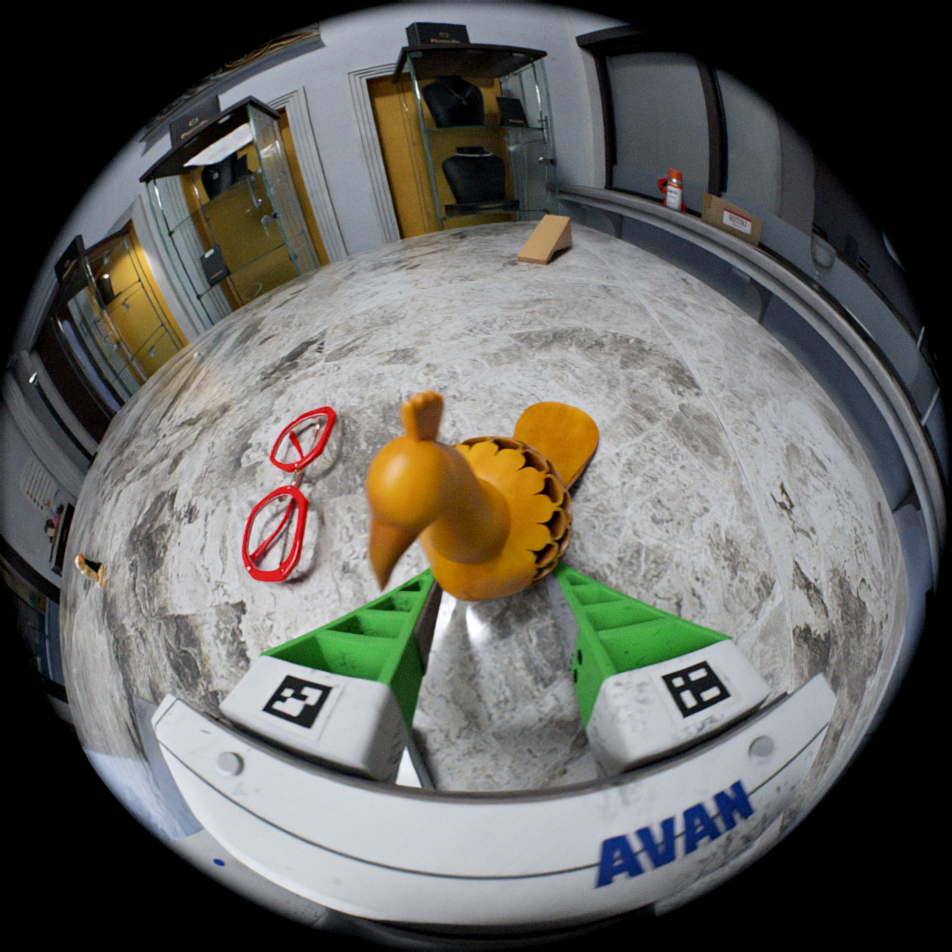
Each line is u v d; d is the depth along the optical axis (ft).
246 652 0.454
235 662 0.438
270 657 0.183
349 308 1.260
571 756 0.321
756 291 1.418
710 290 1.211
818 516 0.431
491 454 0.288
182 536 0.638
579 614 0.258
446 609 0.497
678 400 0.706
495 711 0.388
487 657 0.443
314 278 1.843
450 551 0.231
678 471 0.587
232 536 0.621
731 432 0.627
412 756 0.318
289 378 0.976
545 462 0.307
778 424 0.620
